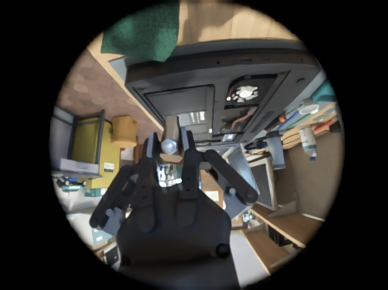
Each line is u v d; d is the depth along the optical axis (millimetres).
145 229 75
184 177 100
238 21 109
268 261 765
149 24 87
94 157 1533
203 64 137
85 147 1566
